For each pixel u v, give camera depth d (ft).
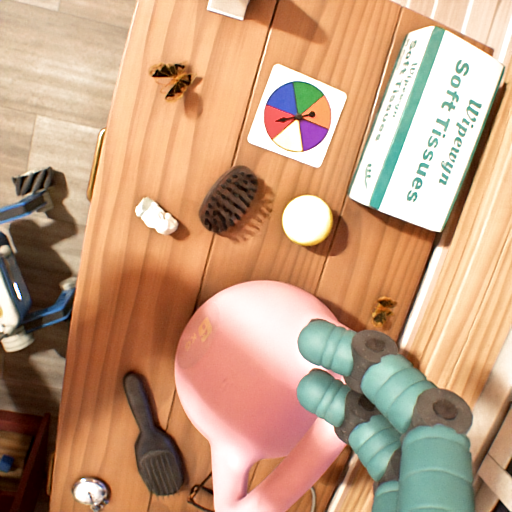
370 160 1.800
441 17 2.488
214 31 1.638
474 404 1.967
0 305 3.417
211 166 1.788
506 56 1.904
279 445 1.491
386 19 1.755
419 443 0.347
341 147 1.877
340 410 0.456
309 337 0.455
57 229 4.419
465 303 1.777
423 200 1.769
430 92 1.643
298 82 1.753
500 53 1.948
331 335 0.452
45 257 4.472
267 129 1.783
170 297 1.912
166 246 1.844
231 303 1.596
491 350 1.889
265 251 1.942
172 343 1.976
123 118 1.663
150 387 2.017
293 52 1.722
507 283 1.799
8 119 4.012
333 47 1.747
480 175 1.900
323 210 1.749
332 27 1.722
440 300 2.006
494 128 1.857
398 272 2.114
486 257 1.734
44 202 4.011
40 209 4.049
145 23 1.578
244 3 1.555
